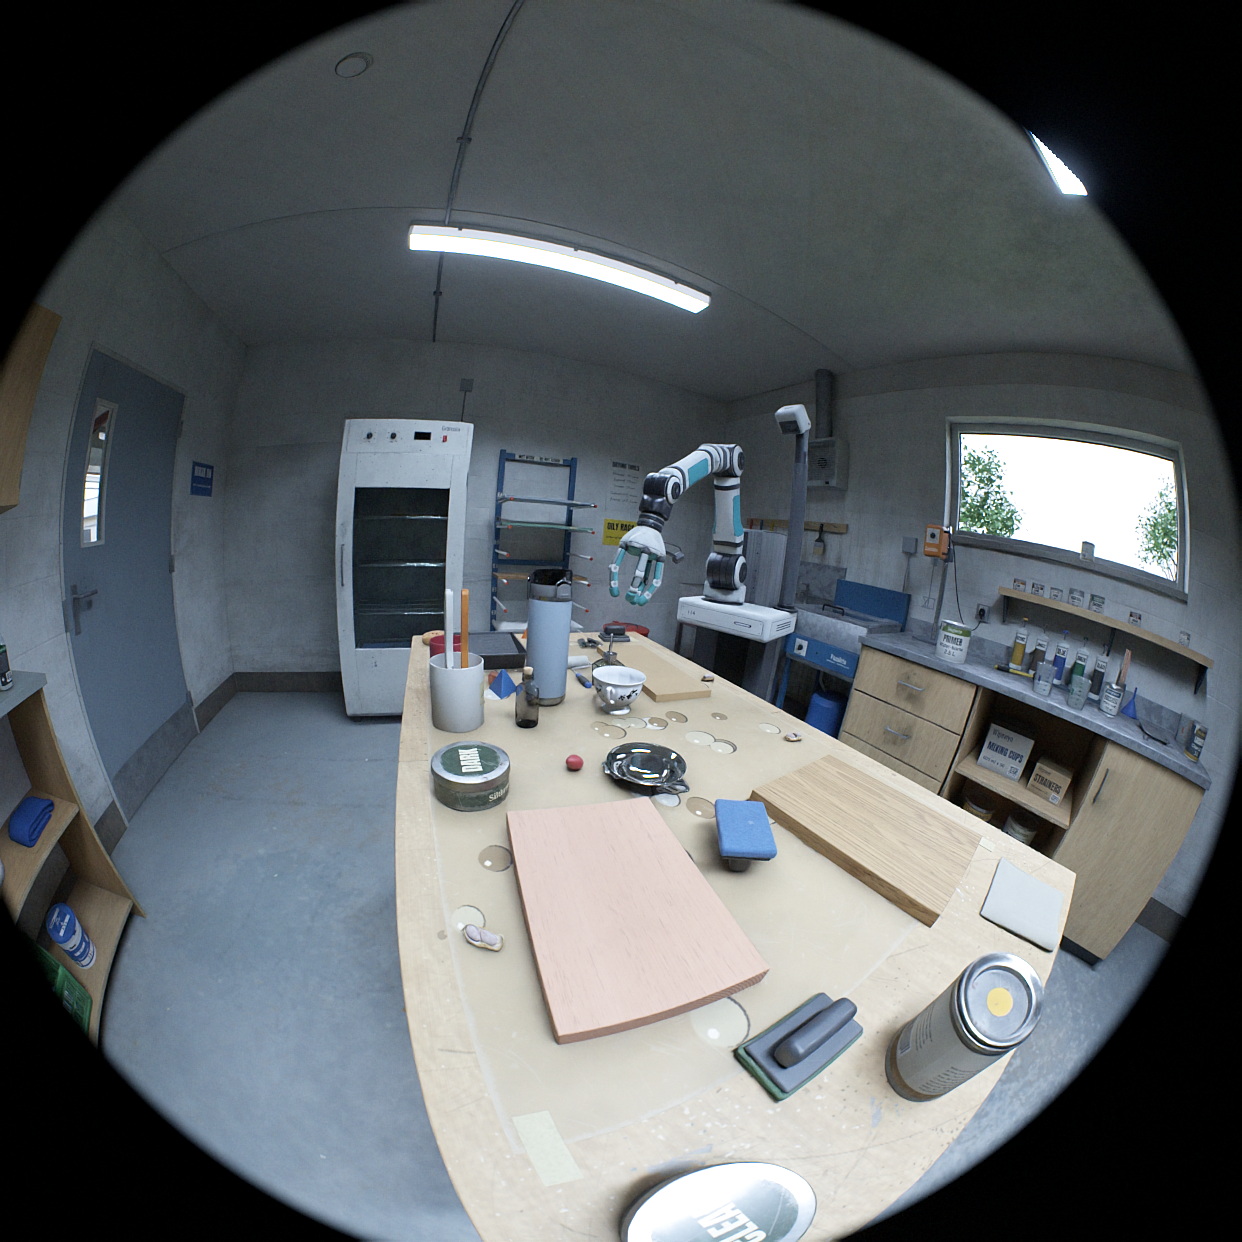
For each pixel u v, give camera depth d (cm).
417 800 43.4
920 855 31.9
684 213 98.9
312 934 80.2
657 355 248.1
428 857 34.7
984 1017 7.3
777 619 113.3
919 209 50.5
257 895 84.3
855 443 213.9
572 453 287.4
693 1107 12.1
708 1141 9.1
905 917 25.7
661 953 24.4
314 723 208.7
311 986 62.0
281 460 204.1
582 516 303.0
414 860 33.8
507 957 24.8
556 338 231.6
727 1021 19.2
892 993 17.7
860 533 220.1
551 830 38.7
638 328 210.0
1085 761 76.2
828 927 27.1
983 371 117.8
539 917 27.4
